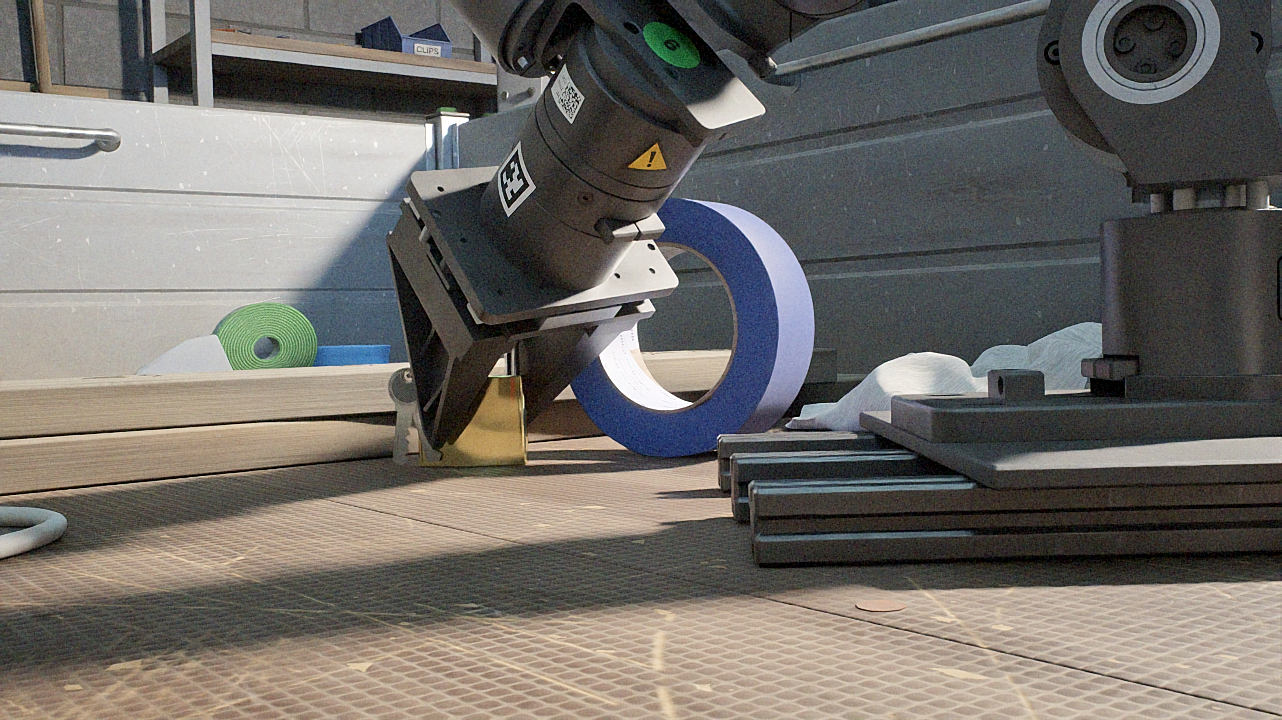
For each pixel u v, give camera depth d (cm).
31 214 133.7
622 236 47.9
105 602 30.7
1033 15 89.6
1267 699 20.7
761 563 32.5
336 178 154.3
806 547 32.4
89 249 137.1
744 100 45.9
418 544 37.6
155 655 25.5
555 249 49.0
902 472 39.4
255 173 148.2
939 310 101.8
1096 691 21.4
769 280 56.2
